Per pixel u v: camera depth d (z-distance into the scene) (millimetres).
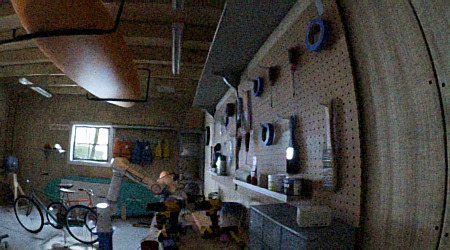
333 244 429
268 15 956
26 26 916
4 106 3504
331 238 430
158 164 4687
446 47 251
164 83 4062
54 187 3872
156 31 2291
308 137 726
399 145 386
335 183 549
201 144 4125
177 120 4939
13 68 2824
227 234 1137
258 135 1203
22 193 3344
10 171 3166
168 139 4826
